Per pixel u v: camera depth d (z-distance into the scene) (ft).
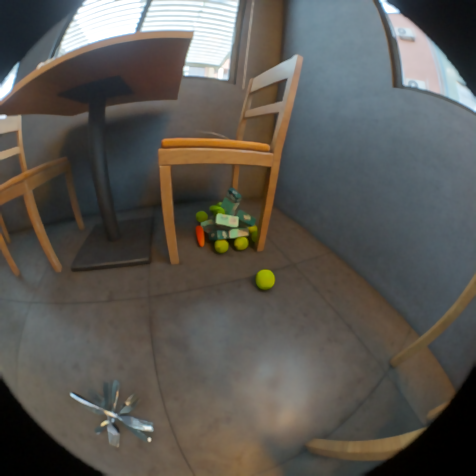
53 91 0.482
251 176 4.209
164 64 0.923
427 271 1.038
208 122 3.092
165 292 1.661
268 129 3.646
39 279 1.200
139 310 1.399
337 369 0.971
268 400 0.808
